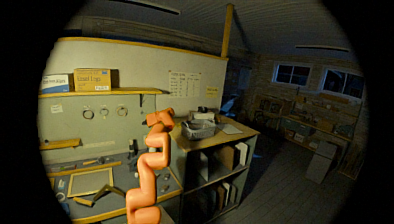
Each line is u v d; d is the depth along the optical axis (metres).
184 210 1.799
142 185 0.707
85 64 1.121
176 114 1.791
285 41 3.044
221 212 1.827
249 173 2.876
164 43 3.347
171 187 1.186
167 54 1.496
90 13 2.192
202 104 1.967
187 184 1.372
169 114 1.061
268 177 2.803
